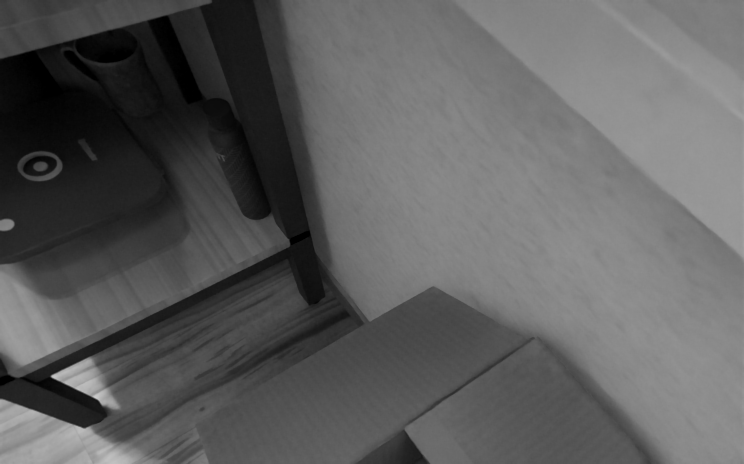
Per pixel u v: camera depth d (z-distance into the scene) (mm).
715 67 164
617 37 173
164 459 740
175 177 695
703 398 264
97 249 632
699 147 171
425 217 422
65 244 630
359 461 303
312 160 588
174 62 695
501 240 342
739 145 160
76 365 786
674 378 274
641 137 187
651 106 177
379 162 435
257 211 661
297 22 414
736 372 235
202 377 800
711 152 168
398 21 299
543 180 272
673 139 177
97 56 687
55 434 738
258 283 886
